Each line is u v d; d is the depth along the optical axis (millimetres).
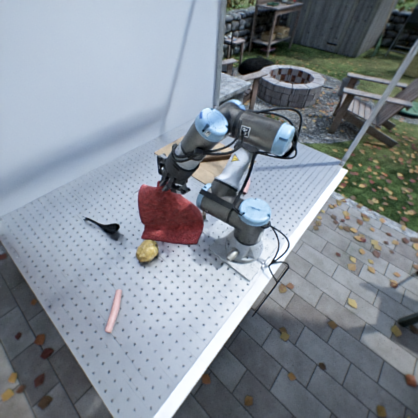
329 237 1903
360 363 1320
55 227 793
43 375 1230
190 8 943
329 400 1206
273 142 428
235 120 454
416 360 1340
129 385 516
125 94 927
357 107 2878
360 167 2555
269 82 3376
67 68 728
